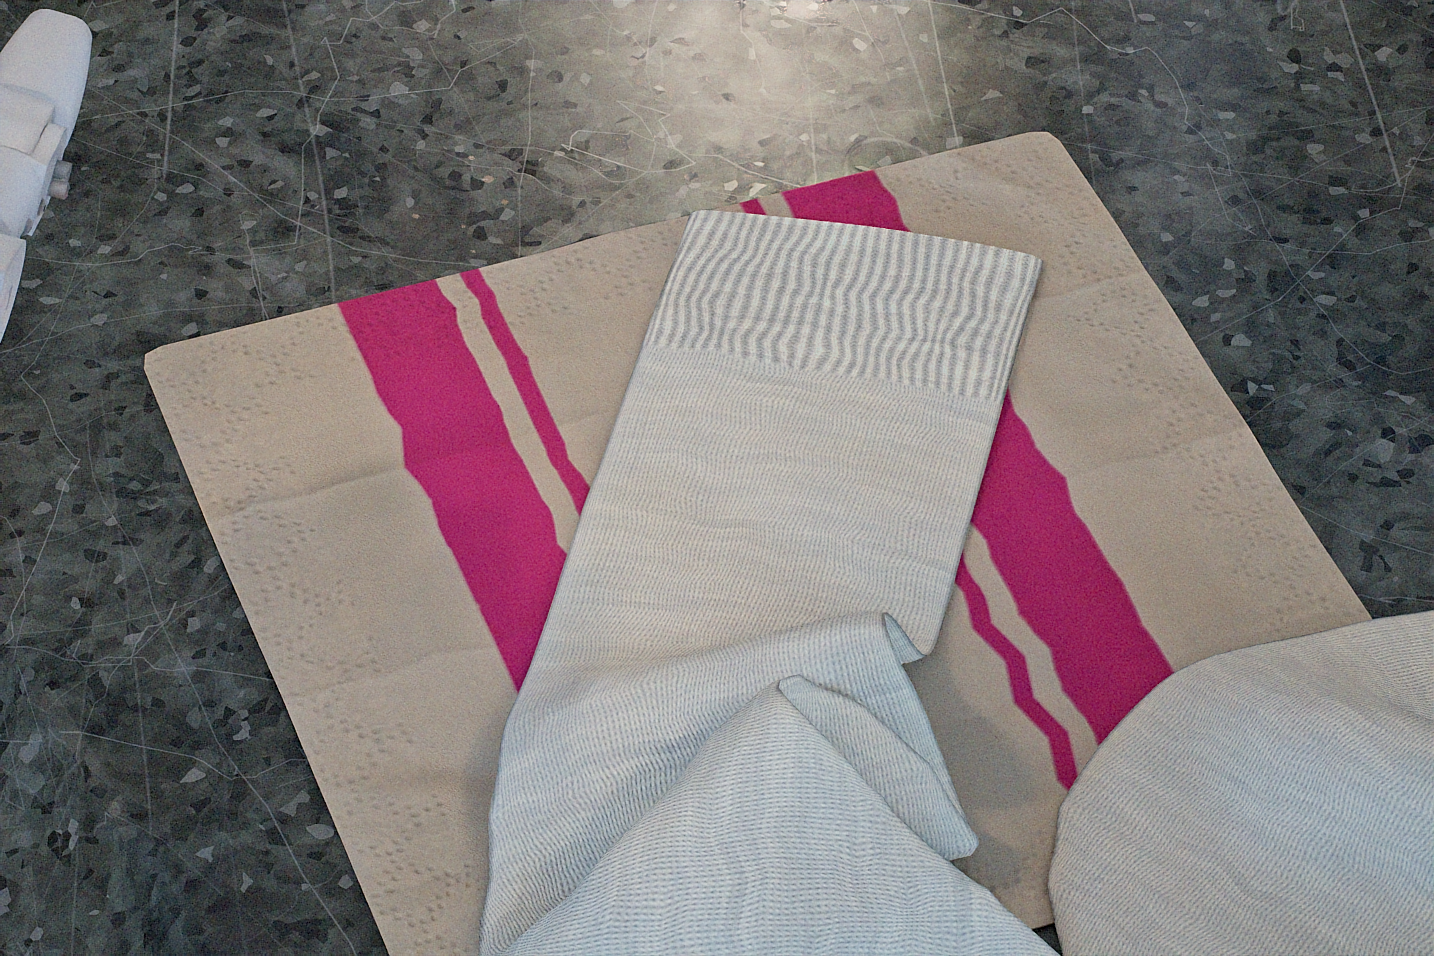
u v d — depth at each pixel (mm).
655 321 693
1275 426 679
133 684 644
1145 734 629
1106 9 754
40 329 700
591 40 751
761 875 583
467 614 652
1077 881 610
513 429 679
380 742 634
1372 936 603
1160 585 654
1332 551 660
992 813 622
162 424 684
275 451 676
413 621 651
